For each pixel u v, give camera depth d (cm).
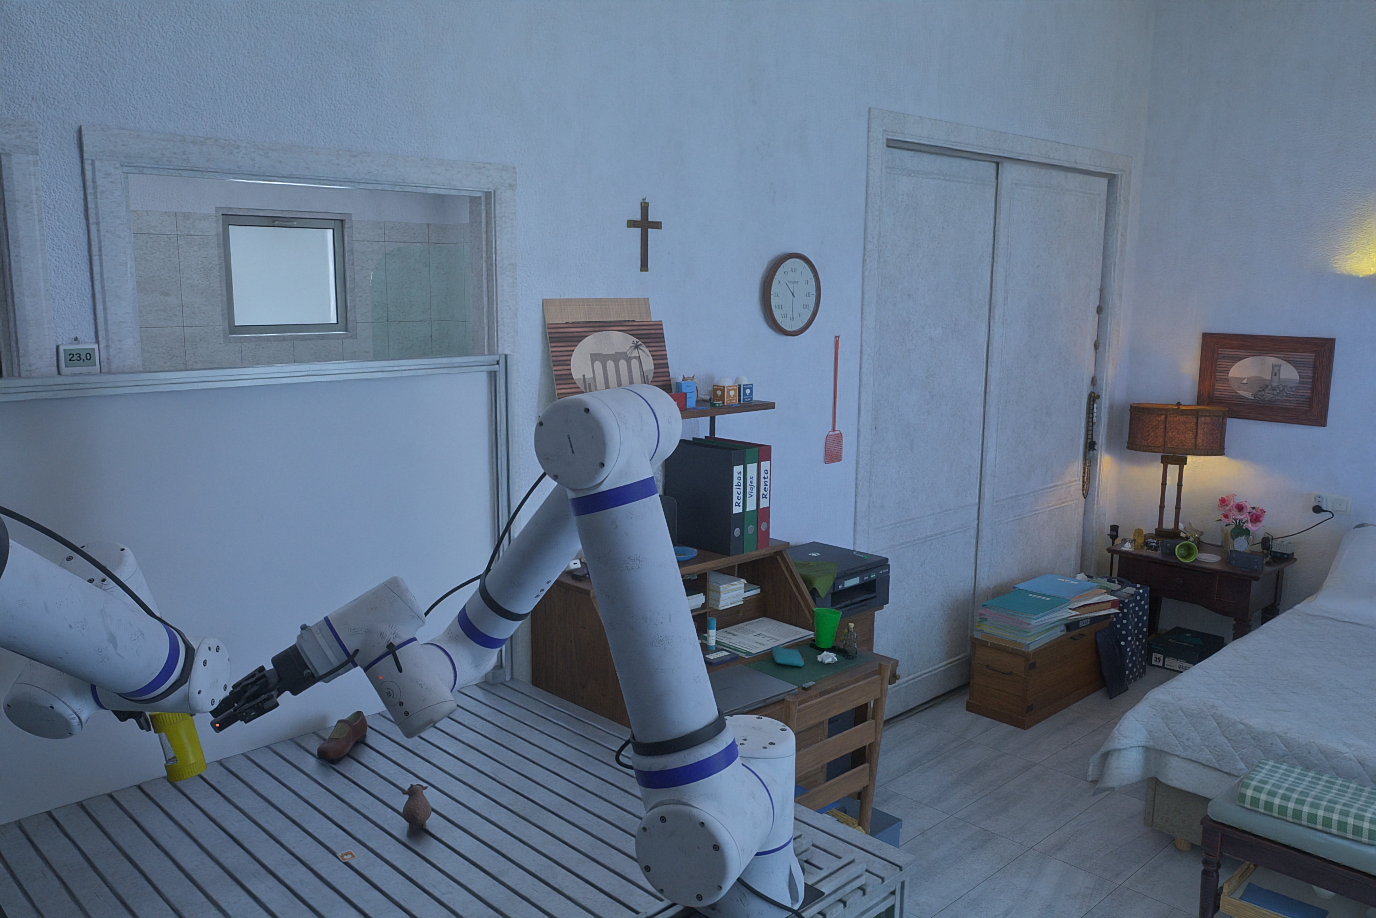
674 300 333.8
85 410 212.8
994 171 461.1
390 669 178.2
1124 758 350.8
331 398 248.4
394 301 553.2
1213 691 349.9
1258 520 503.3
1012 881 336.6
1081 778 406.8
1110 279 533.4
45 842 205.1
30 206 211.0
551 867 198.0
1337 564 450.6
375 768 237.1
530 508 305.8
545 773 235.5
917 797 390.8
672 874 156.5
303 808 219.1
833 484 400.6
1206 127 518.4
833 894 187.2
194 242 482.4
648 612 155.6
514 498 283.4
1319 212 488.0
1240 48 503.9
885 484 435.1
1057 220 495.7
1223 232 518.1
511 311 291.1
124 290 224.7
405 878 195.8
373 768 237.1
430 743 251.4
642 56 313.0
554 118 294.7
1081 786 400.4
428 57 266.7
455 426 272.6
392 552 264.6
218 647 144.4
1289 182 495.4
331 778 232.2
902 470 442.1
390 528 263.4
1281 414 506.4
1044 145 470.5
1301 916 288.4
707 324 344.9
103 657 122.8
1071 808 383.6
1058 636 463.4
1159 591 512.5
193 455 228.4
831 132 374.6
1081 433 537.7
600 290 313.3
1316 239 490.0
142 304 470.8
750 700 274.4
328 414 248.4
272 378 234.1
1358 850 269.5
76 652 118.8
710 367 348.3
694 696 157.5
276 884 191.7
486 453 280.2
